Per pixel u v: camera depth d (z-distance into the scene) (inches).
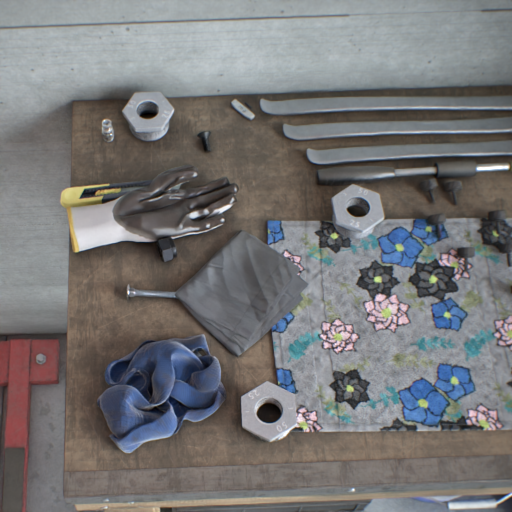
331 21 44.43
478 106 48.41
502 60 47.64
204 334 42.83
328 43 45.91
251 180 46.79
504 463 39.76
